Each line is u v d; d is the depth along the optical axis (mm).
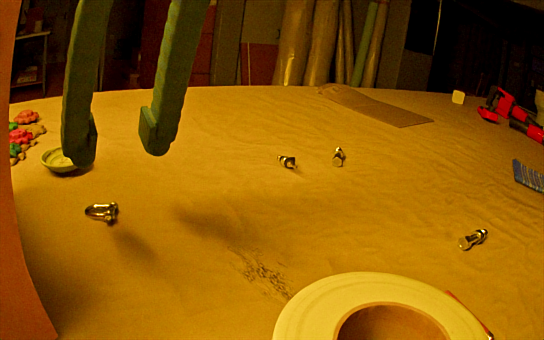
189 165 653
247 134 848
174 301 351
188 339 309
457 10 5728
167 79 344
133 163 630
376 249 484
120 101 983
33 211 441
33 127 703
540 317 344
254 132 868
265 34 3827
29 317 239
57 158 581
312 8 3639
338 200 604
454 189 715
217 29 3496
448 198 669
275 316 353
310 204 579
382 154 849
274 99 1206
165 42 330
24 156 578
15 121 720
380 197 635
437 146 986
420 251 489
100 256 392
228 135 825
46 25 5672
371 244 494
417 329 229
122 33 6910
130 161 636
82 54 268
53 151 584
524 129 1477
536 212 659
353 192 639
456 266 460
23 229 399
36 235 396
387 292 244
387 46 4020
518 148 1188
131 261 395
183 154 694
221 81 3719
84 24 246
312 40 3847
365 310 231
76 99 298
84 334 282
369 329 243
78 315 301
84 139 341
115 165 613
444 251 493
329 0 3731
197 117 921
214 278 394
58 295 317
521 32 6567
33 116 749
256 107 1083
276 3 3726
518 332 324
